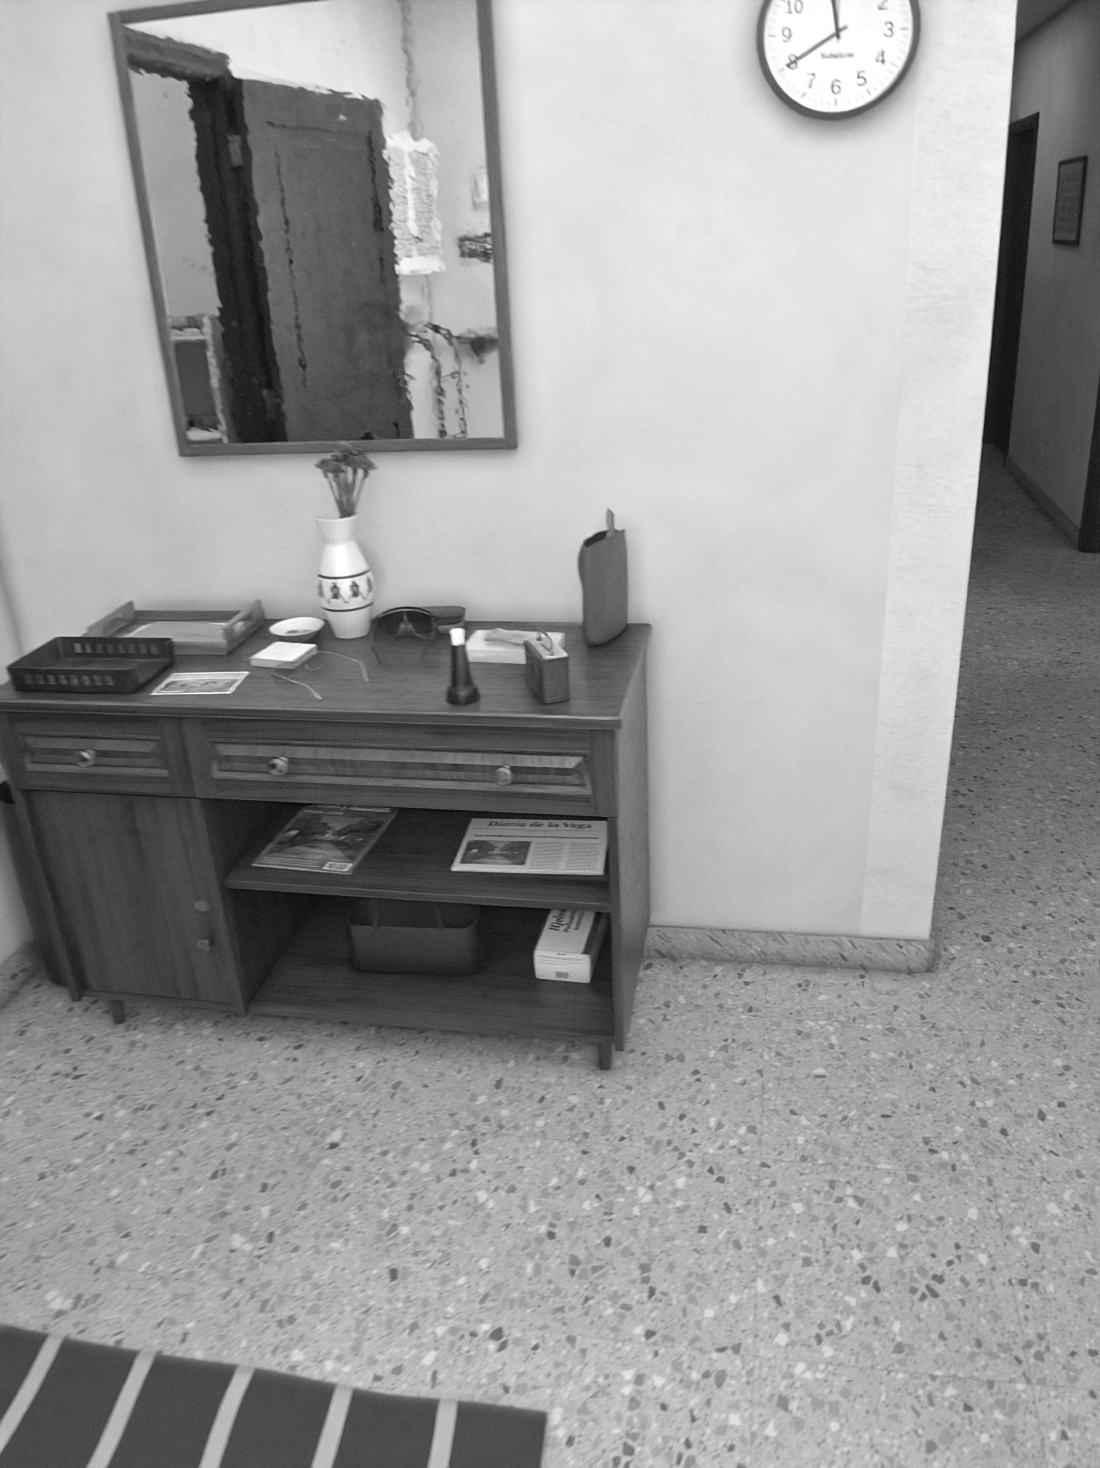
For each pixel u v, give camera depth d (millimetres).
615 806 1888
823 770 2292
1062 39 5767
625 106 1847
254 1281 1779
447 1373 1617
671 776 2360
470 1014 2202
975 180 1799
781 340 1961
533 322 2024
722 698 2266
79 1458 1500
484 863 2134
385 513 2229
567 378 2055
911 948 2418
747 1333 1655
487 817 2316
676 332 1987
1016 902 2667
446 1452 1495
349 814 2345
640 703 2181
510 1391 1586
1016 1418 1501
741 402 2018
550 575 2222
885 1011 2327
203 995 2269
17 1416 1556
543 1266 1786
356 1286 1765
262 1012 2258
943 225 1837
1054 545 5478
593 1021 2166
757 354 1978
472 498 2184
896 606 2123
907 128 1786
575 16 1802
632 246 1939
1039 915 2612
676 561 2164
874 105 1753
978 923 2597
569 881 2074
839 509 2067
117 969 2284
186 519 2311
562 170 1907
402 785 1947
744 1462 1471
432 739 1897
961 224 1831
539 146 1897
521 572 2230
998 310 7565
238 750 1982
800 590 2144
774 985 2427
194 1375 1614
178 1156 2039
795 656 2201
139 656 2152
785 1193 1899
